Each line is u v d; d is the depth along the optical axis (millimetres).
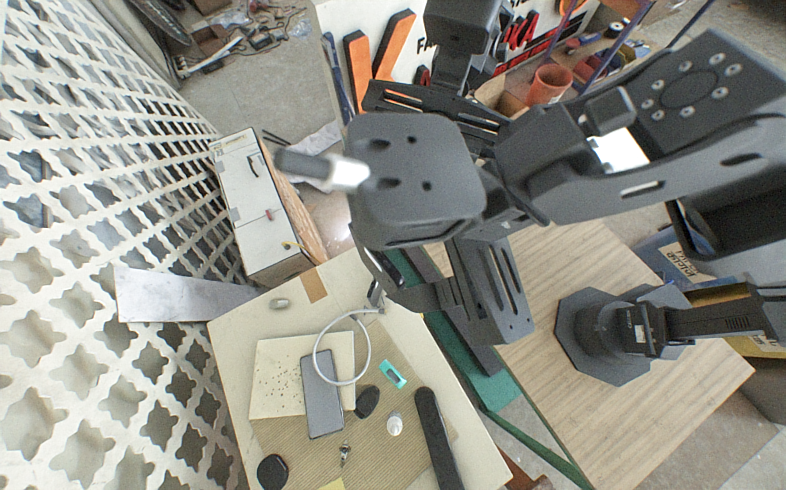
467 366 1188
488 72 246
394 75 1485
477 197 93
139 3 1964
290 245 777
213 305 849
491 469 532
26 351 471
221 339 640
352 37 1150
